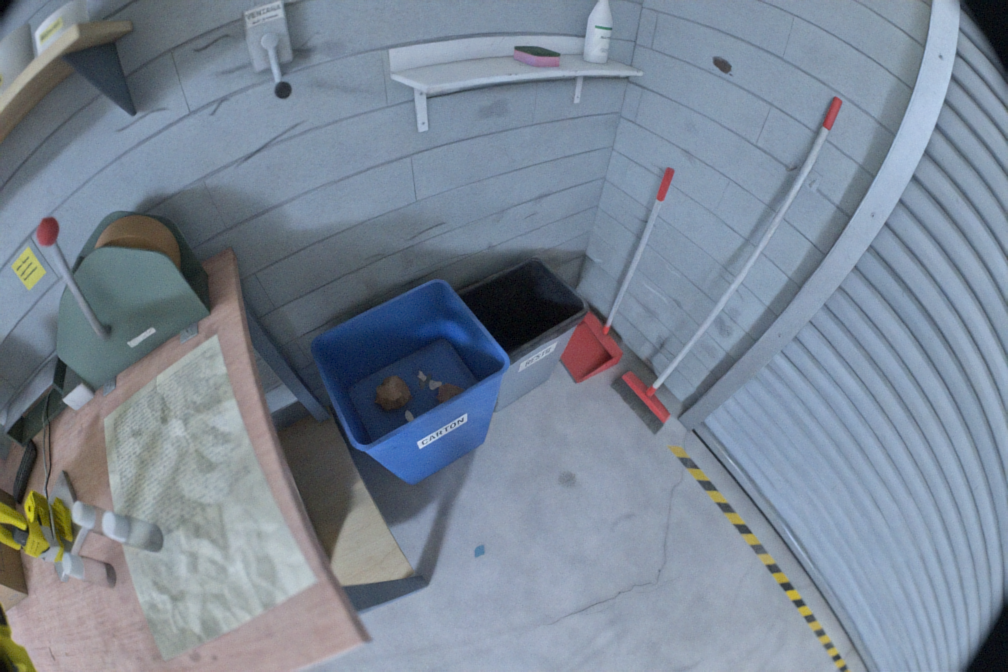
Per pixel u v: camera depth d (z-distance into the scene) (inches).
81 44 3.96
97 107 9.79
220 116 17.17
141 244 14.43
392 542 36.30
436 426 33.98
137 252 13.83
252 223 24.64
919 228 13.67
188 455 14.45
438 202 35.23
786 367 33.16
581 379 56.66
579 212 50.94
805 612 30.99
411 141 28.38
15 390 12.48
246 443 15.28
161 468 13.74
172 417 15.59
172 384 16.84
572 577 39.90
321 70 19.39
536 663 32.94
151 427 15.03
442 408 30.56
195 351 18.33
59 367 14.03
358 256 34.12
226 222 23.01
